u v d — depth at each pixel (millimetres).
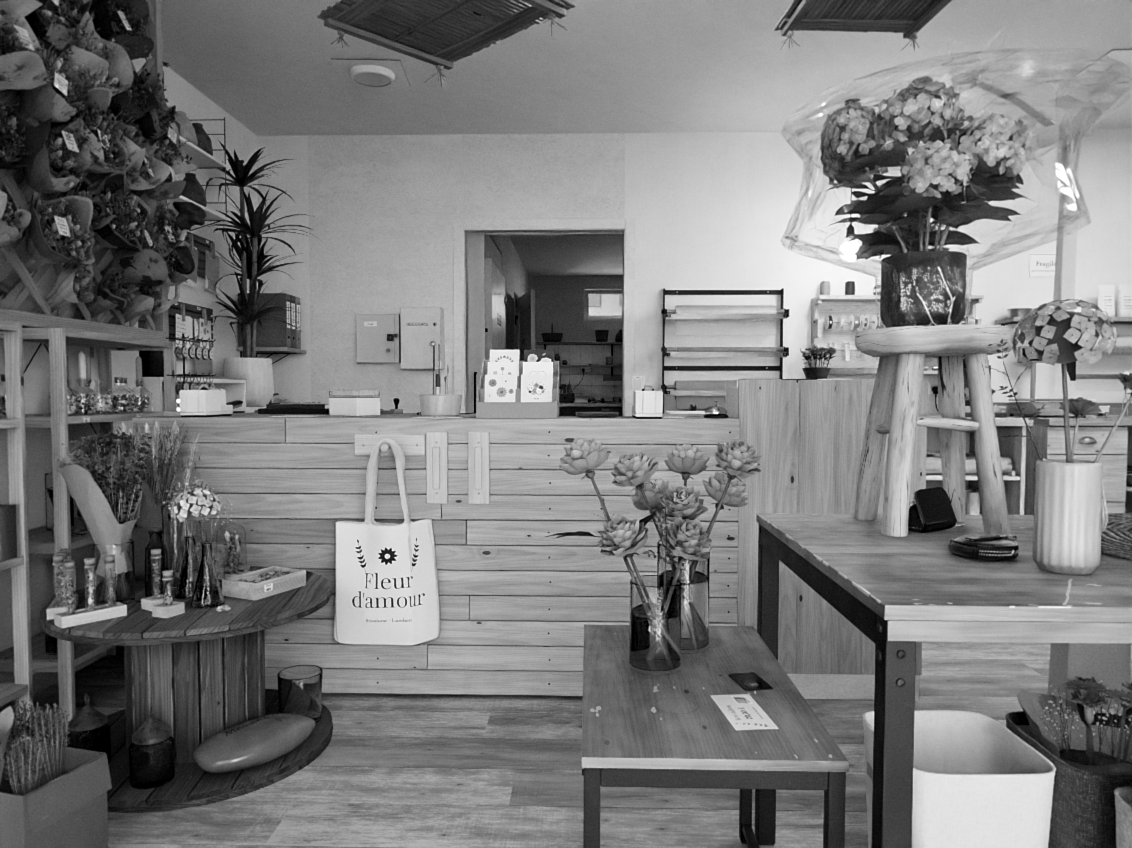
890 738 1065
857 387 2666
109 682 2878
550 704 2680
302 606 2209
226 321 4632
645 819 1960
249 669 2294
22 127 2324
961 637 1052
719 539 2679
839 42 3693
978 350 1520
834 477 2682
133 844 1849
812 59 3882
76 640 1988
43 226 2443
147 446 2297
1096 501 1217
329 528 2718
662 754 1197
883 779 1068
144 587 2421
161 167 2983
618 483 1652
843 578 1223
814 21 2442
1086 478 1211
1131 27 3541
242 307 4242
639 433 2671
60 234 2523
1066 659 2358
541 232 5166
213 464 2720
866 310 4975
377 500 2708
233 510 2725
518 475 2690
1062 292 1806
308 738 2340
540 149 5003
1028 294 4955
